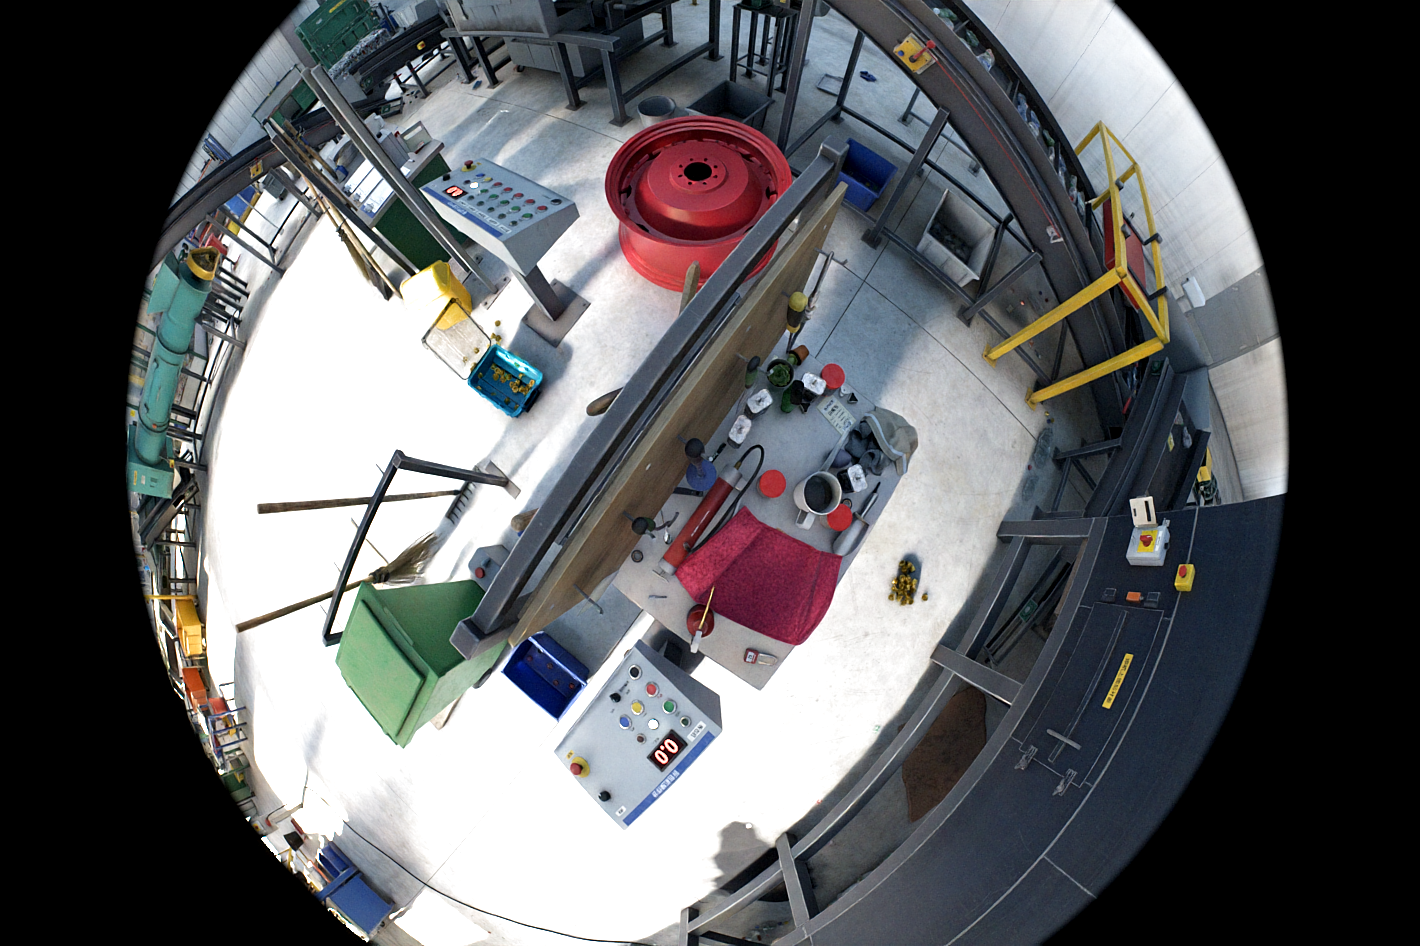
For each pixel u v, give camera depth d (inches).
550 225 50.01
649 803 33.89
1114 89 51.38
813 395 47.08
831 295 88.12
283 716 64.68
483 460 81.77
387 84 87.94
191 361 73.41
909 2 33.96
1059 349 81.24
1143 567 32.37
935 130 52.09
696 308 19.92
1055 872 13.17
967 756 69.94
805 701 74.35
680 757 35.46
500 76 105.12
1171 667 18.12
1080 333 61.65
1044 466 82.28
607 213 91.46
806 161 94.98
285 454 81.18
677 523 47.71
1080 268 50.73
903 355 86.09
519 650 69.63
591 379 84.61
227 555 73.70
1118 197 41.82
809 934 33.79
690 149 75.63
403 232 65.99
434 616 54.13
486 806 67.38
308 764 61.87
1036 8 50.30
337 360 85.87
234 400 84.25
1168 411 46.47
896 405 84.23
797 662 75.81
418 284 69.65
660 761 35.69
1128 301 49.24
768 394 45.92
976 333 87.51
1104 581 39.99
